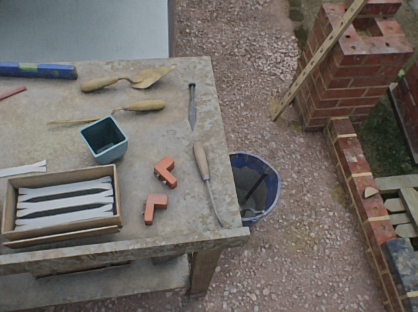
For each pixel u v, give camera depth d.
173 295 1.546
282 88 2.191
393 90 2.196
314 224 1.769
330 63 1.672
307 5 2.603
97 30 1.962
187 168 0.947
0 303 1.252
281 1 2.608
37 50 1.851
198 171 0.946
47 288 1.289
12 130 0.955
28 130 0.960
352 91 1.778
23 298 1.266
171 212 0.883
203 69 1.126
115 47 1.912
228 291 1.573
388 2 1.636
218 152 0.980
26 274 1.306
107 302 1.507
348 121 1.946
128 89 1.059
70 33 1.932
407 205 1.782
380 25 1.668
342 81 1.699
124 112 1.017
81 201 0.836
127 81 1.074
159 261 1.292
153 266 1.361
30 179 0.833
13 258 0.738
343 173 1.863
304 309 1.568
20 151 0.927
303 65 1.968
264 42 2.370
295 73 2.086
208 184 0.914
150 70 1.071
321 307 1.576
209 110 1.049
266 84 2.197
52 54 1.847
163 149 0.969
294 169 1.915
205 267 1.119
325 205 1.822
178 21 2.402
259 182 1.643
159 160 0.951
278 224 1.753
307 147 1.994
